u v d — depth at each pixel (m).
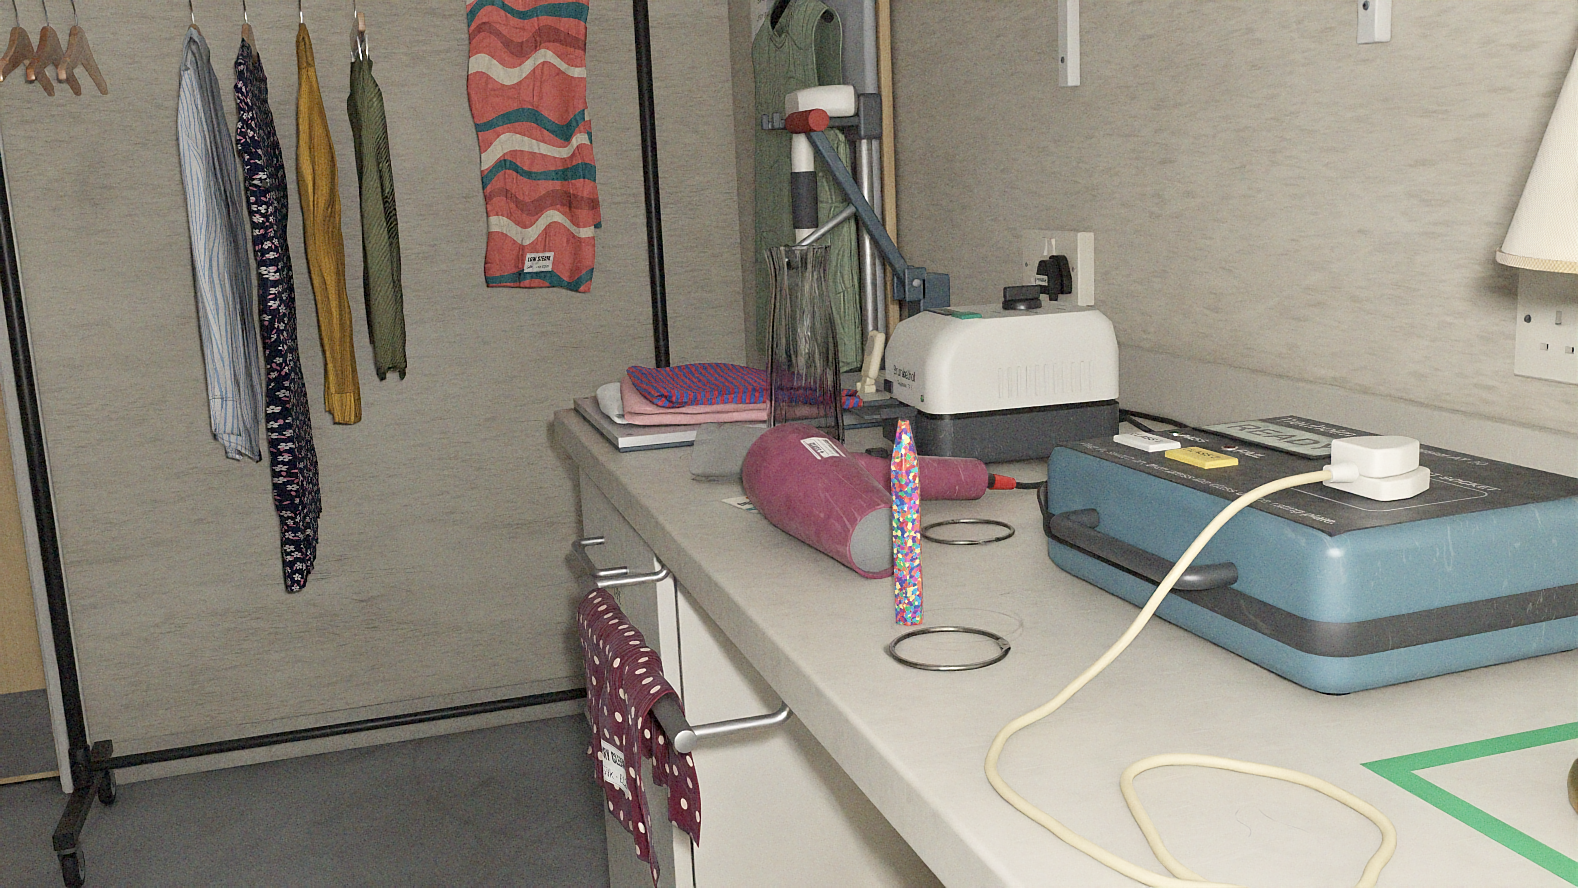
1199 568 0.759
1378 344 1.214
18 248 2.717
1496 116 1.066
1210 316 1.448
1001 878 0.573
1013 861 0.580
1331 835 0.589
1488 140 1.076
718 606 1.006
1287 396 1.305
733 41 3.035
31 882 2.530
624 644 1.100
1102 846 0.589
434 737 3.110
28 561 2.821
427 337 2.980
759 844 1.437
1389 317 1.198
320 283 2.395
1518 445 1.049
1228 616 0.773
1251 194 1.362
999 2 1.828
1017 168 1.826
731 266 3.149
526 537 3.112
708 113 3.077
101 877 2.537
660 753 1.108
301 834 2.670
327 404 2.570
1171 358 1.485
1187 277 1.480
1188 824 0.605
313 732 2.747
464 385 3.019
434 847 2.593
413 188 2.922
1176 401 1.483
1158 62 1.492
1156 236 1.529
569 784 2.836
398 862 2.541
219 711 2.979
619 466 1.408
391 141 2.894
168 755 2.673
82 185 2.740
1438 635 0.722
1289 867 0.565
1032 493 1.214
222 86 2.785
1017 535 1.081
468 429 3.036
